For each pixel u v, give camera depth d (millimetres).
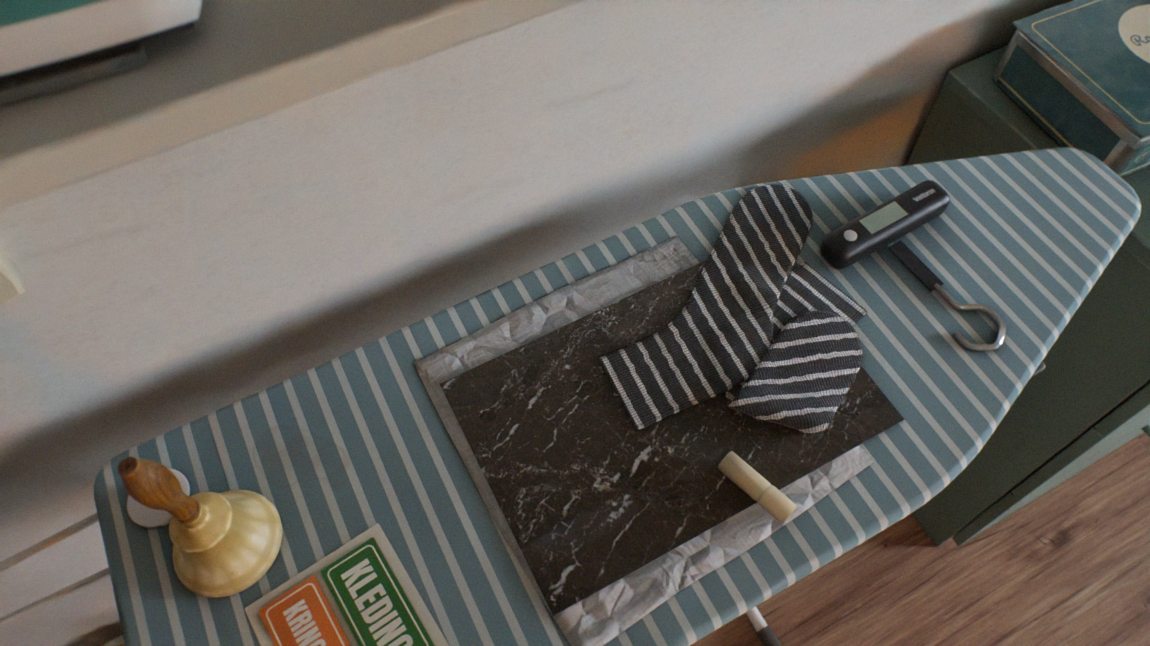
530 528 617
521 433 659
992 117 935
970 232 763
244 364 773
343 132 618
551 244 869
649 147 821
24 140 292
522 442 654
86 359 668
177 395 760
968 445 650
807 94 886
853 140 1016
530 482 637
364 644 576
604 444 652
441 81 626
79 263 592
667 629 580
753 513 623
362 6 329
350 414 673
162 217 597
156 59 314
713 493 629
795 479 634
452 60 616
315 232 685
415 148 667
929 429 658
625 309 720
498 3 337
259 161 601
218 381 773
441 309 862
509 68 650
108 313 642
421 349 705
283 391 686
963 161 810
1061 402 1030
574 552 607
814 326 700
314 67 318
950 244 756
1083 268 739
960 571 1437
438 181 710
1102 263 744
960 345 699
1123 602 1405
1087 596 1411
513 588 597
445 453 654
